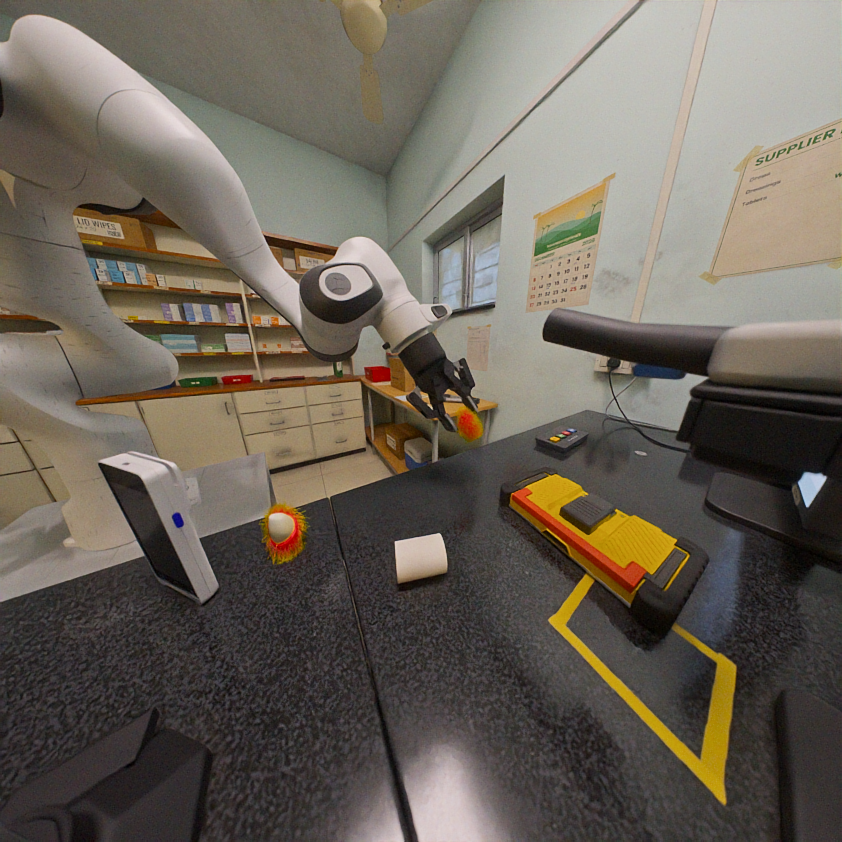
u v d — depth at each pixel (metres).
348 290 0.271
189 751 0.122
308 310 0.266
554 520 0.289
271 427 1.842
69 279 0.290
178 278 1.606
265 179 1.750
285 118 1.616
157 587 0.225
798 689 0.156
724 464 0.116
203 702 0.150
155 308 1.579
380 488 0.402
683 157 0.599
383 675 0.167
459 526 0.317
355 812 0.114
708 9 0.518
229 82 1.377
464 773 0.126
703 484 0.408
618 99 0.691
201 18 1.092
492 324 1.306
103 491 0.355
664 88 0.606
